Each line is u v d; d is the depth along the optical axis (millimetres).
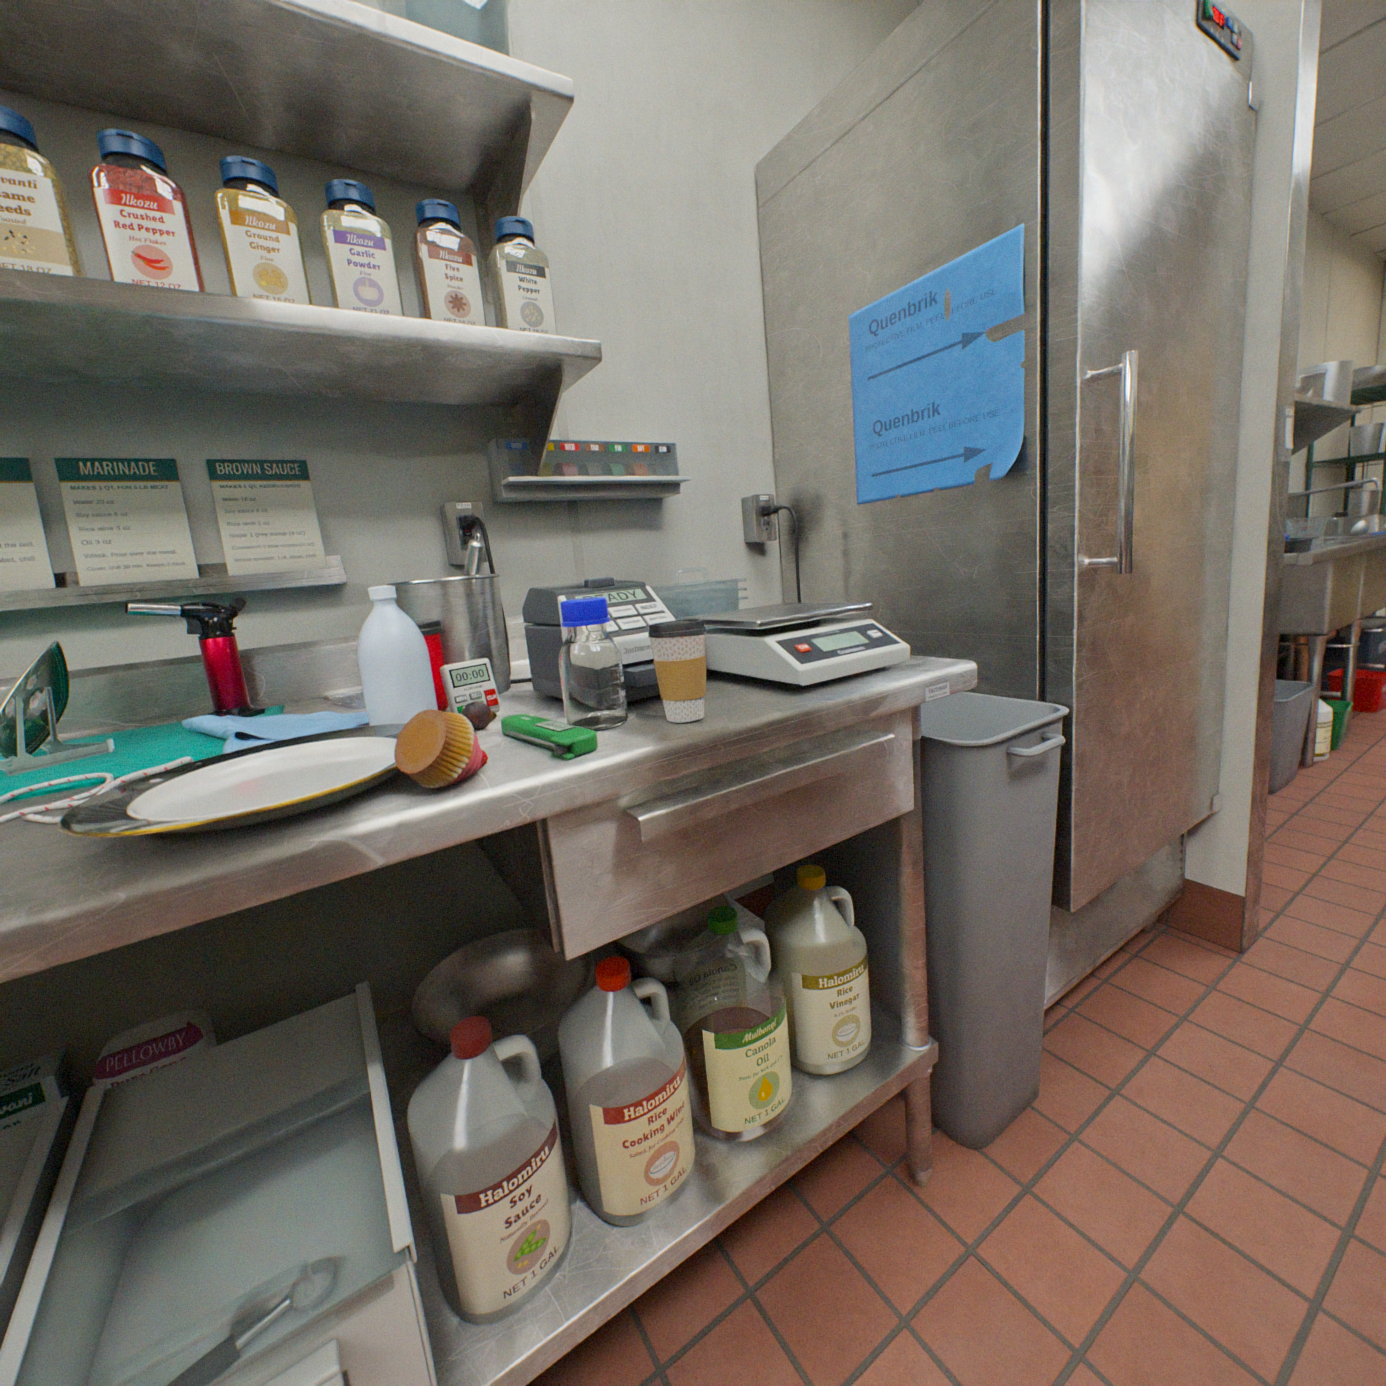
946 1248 924
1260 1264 868
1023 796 986
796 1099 895
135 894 389
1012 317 1030
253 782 562
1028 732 970
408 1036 1095
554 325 1028
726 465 1513
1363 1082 1126
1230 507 1334
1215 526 1300
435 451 1159
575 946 586
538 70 910
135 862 424
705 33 1377
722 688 826
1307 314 3595
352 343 842
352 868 454
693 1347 835
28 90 834
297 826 463
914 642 1306
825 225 1323
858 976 922
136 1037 857
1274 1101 1106
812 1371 799
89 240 888
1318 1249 879
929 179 1111
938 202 1104
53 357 798
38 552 872
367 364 923
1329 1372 753
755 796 645
